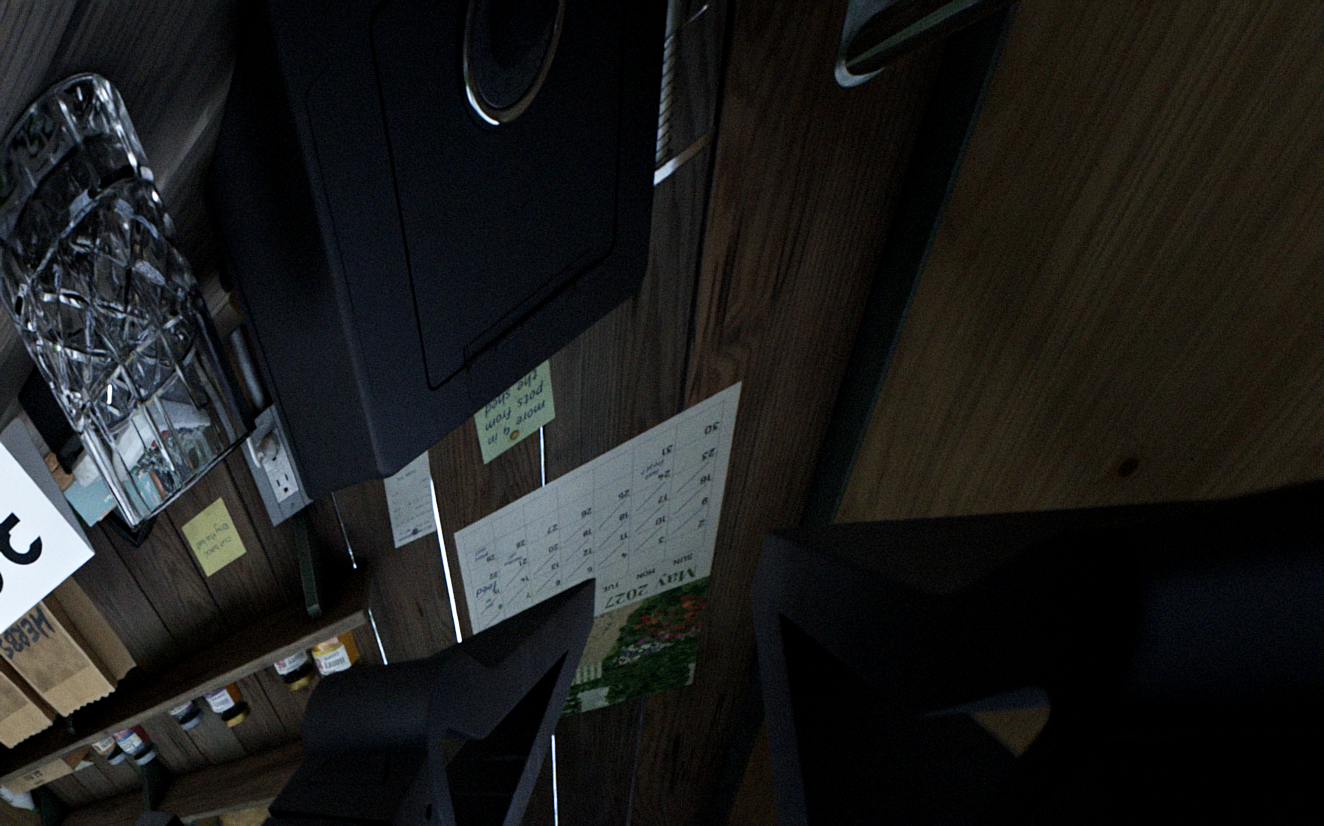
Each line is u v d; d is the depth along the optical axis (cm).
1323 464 20.3
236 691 75.8
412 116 15.3
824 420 43.4
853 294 37.8
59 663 60.6
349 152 15.4
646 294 40.6
